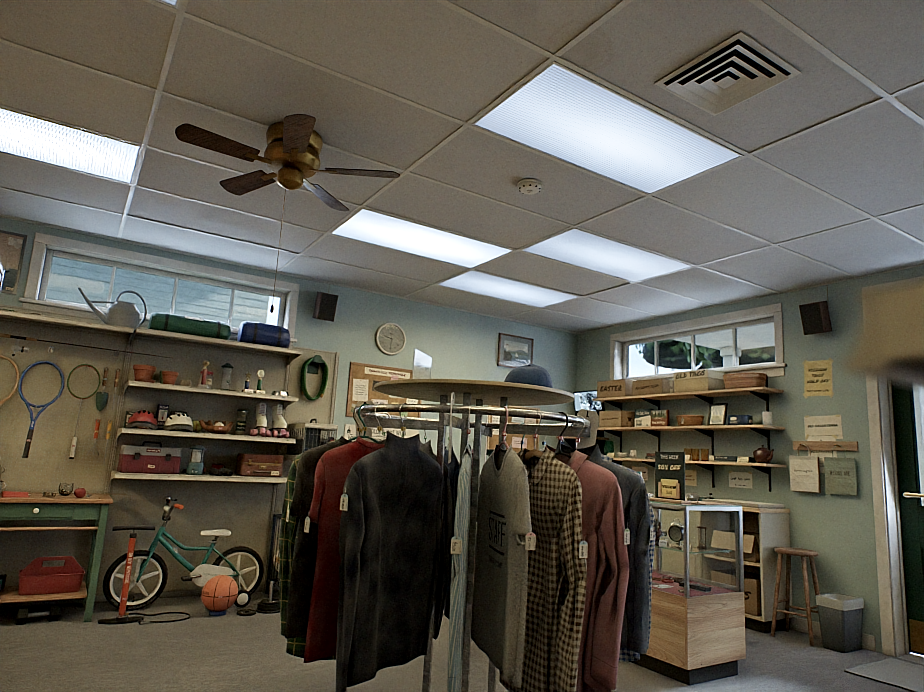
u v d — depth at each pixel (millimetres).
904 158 2946
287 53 2408
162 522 4683
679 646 3422
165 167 3480
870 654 4184
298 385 5369
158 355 4804
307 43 2351
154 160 3401
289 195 3769
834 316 4817
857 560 4440
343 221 4131
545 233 4164
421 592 2010
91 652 3384
